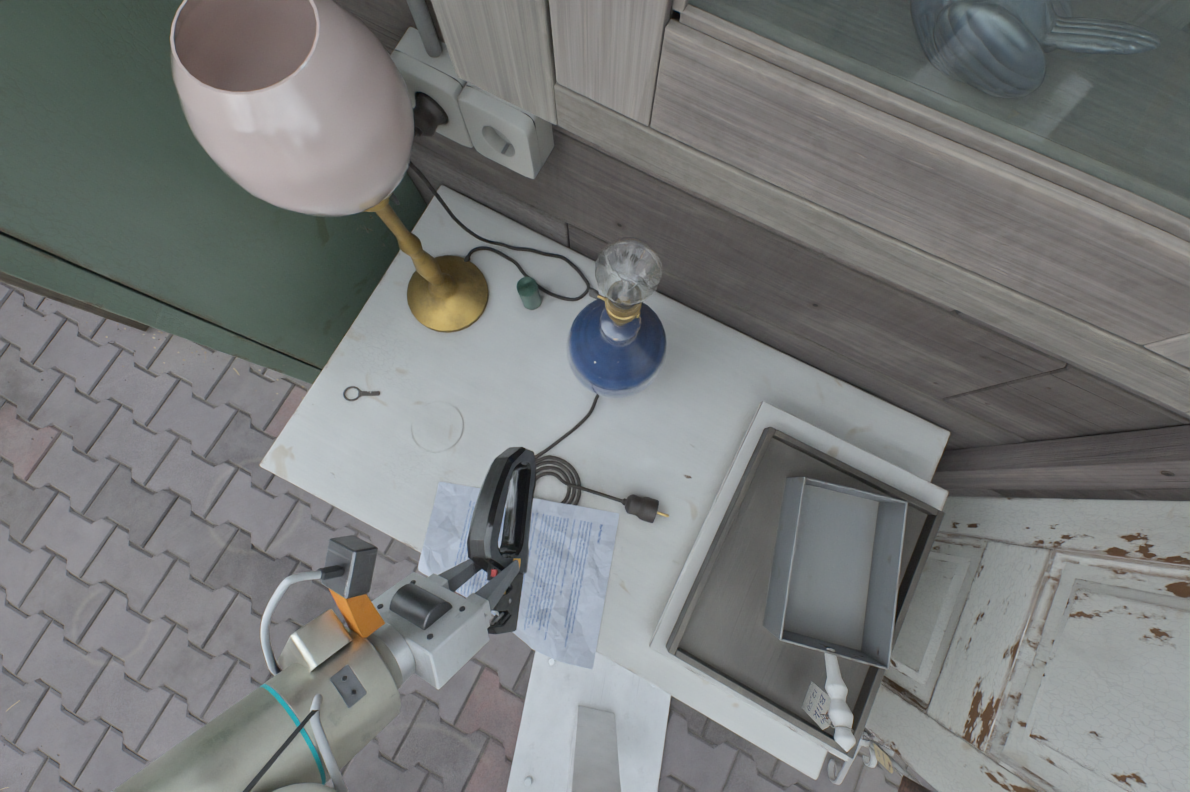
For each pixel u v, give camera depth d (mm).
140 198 513
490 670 1359
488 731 1331
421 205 946
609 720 1280
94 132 454
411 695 1347
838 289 574
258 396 1491
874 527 679
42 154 429
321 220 739
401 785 1309
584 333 608
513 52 225
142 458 1458
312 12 421
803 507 684
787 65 173
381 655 468
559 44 208
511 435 759
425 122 539
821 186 208
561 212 726
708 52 178
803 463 697
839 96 173
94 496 1441
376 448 755
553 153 602
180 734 1330
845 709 551
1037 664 608
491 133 560
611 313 496
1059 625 606
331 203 409
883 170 188
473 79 256
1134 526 570
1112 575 577
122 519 1427
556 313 795
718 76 185
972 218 189
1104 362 225
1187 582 506
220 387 1496
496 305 797
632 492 744
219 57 419
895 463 754
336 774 394
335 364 779
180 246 572
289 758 387
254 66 444
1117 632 538
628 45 192
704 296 747
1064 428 623
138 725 1335
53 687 1355
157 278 565
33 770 1314
